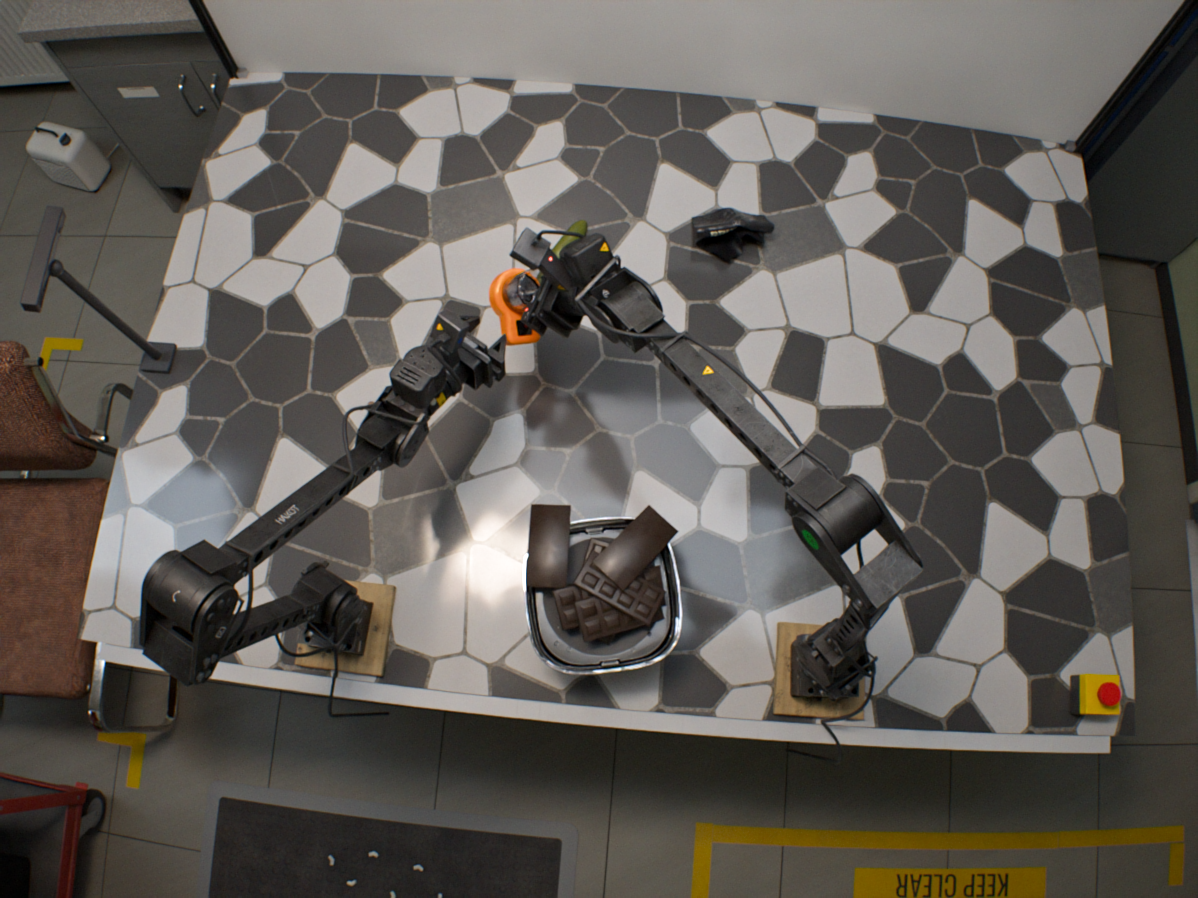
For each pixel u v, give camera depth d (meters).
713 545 1.435
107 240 2.559
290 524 0.944
